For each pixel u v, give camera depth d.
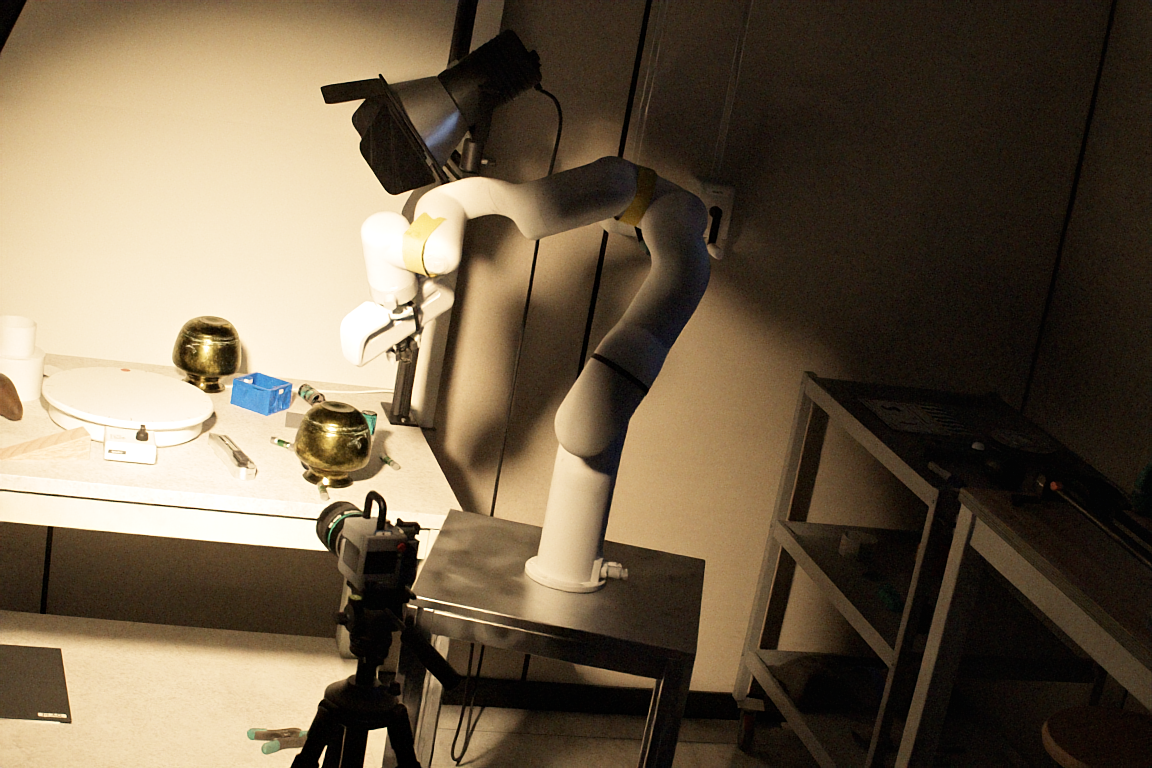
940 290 4.407
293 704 3.756
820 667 4.270
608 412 2.924
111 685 3.676
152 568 4.149
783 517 4.348
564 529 3.052
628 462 4.345
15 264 3.806
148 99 3.779
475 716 4.371
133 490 3.184
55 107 3.737
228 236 3.898
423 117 3.329
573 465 3.034
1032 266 4.447
